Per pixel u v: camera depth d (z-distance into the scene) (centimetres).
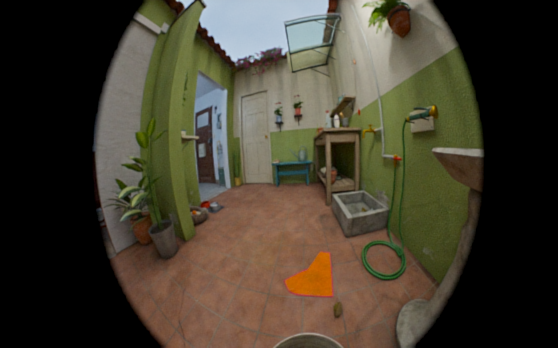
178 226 71.6
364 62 91.1
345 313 29.5
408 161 54.2
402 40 34.1
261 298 42.3
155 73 61.6
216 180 295.4
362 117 121.0
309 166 259.6
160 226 52.1
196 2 49.1
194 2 49.2
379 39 56.3
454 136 15.9
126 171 39.4
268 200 178.6
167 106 61.9
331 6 103.0
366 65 89.1
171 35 56.9
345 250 68.8
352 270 51.5
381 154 89.5
